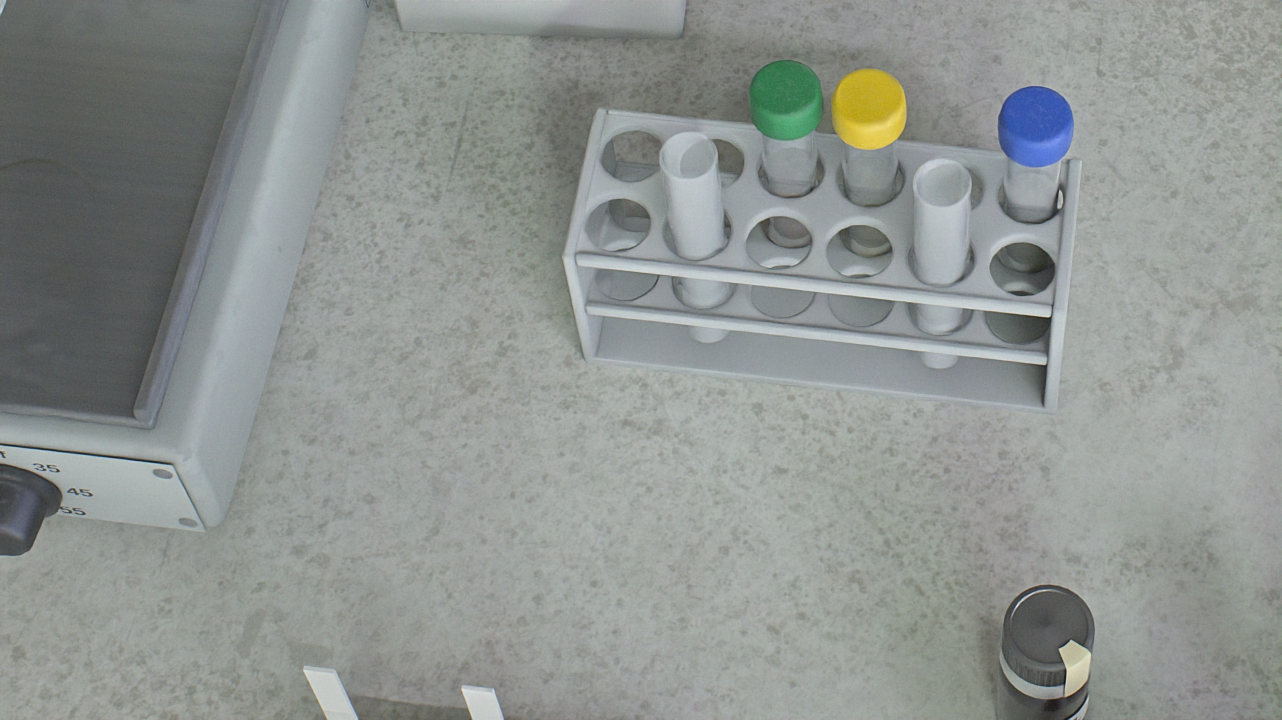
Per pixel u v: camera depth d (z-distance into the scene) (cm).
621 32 88.2
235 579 77.9
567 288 83.3
